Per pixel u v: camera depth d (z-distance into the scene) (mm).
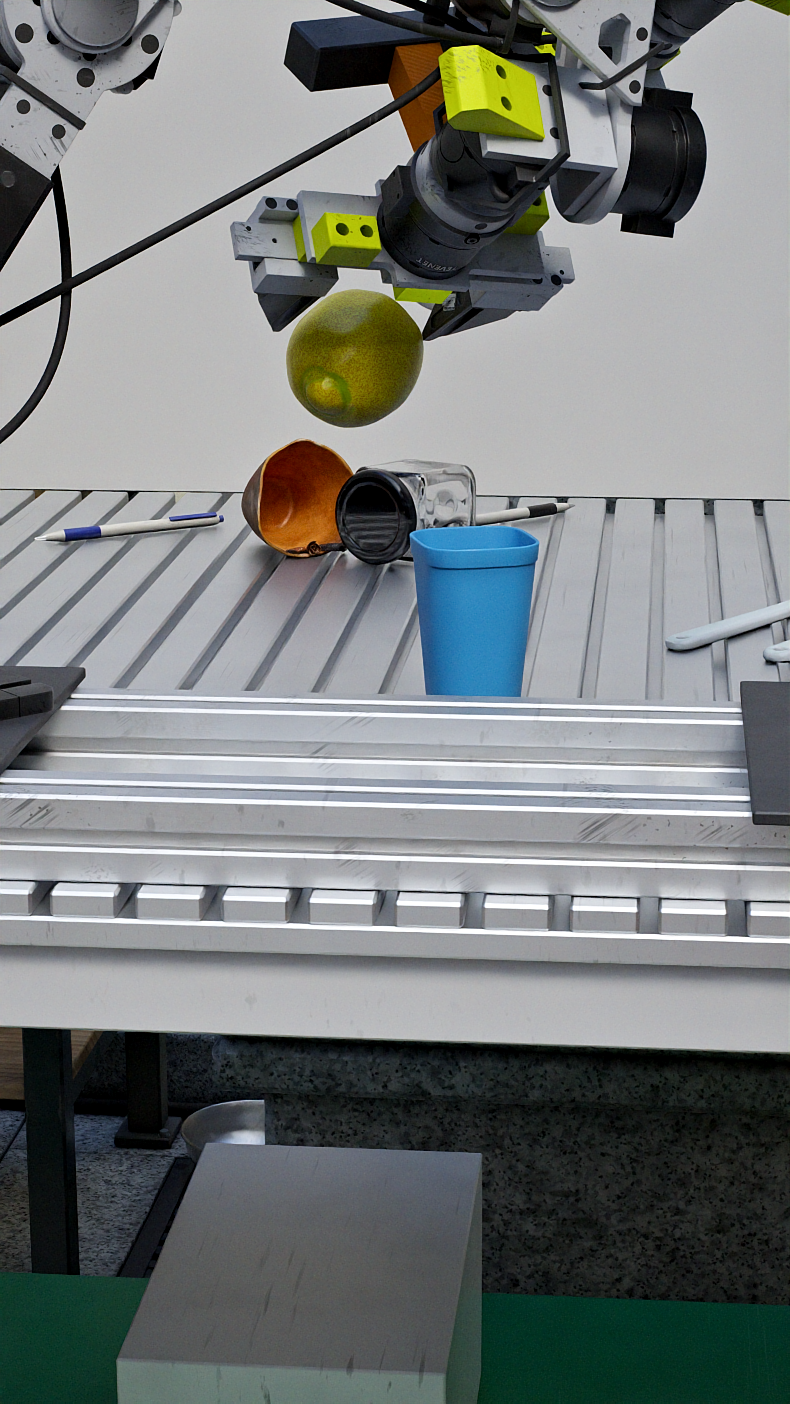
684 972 1171
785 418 2082
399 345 1505
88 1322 2184
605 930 1159
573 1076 2394
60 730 1334
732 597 1758
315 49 1385
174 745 1338
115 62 1246
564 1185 2464
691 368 2080
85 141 2083
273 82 2058
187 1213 1953
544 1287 2492
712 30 2016
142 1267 2792
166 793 1184
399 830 1170
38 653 1613
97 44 1230
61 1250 2663
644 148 1373
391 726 1317
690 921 1154
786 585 1793
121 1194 2965
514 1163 2465
